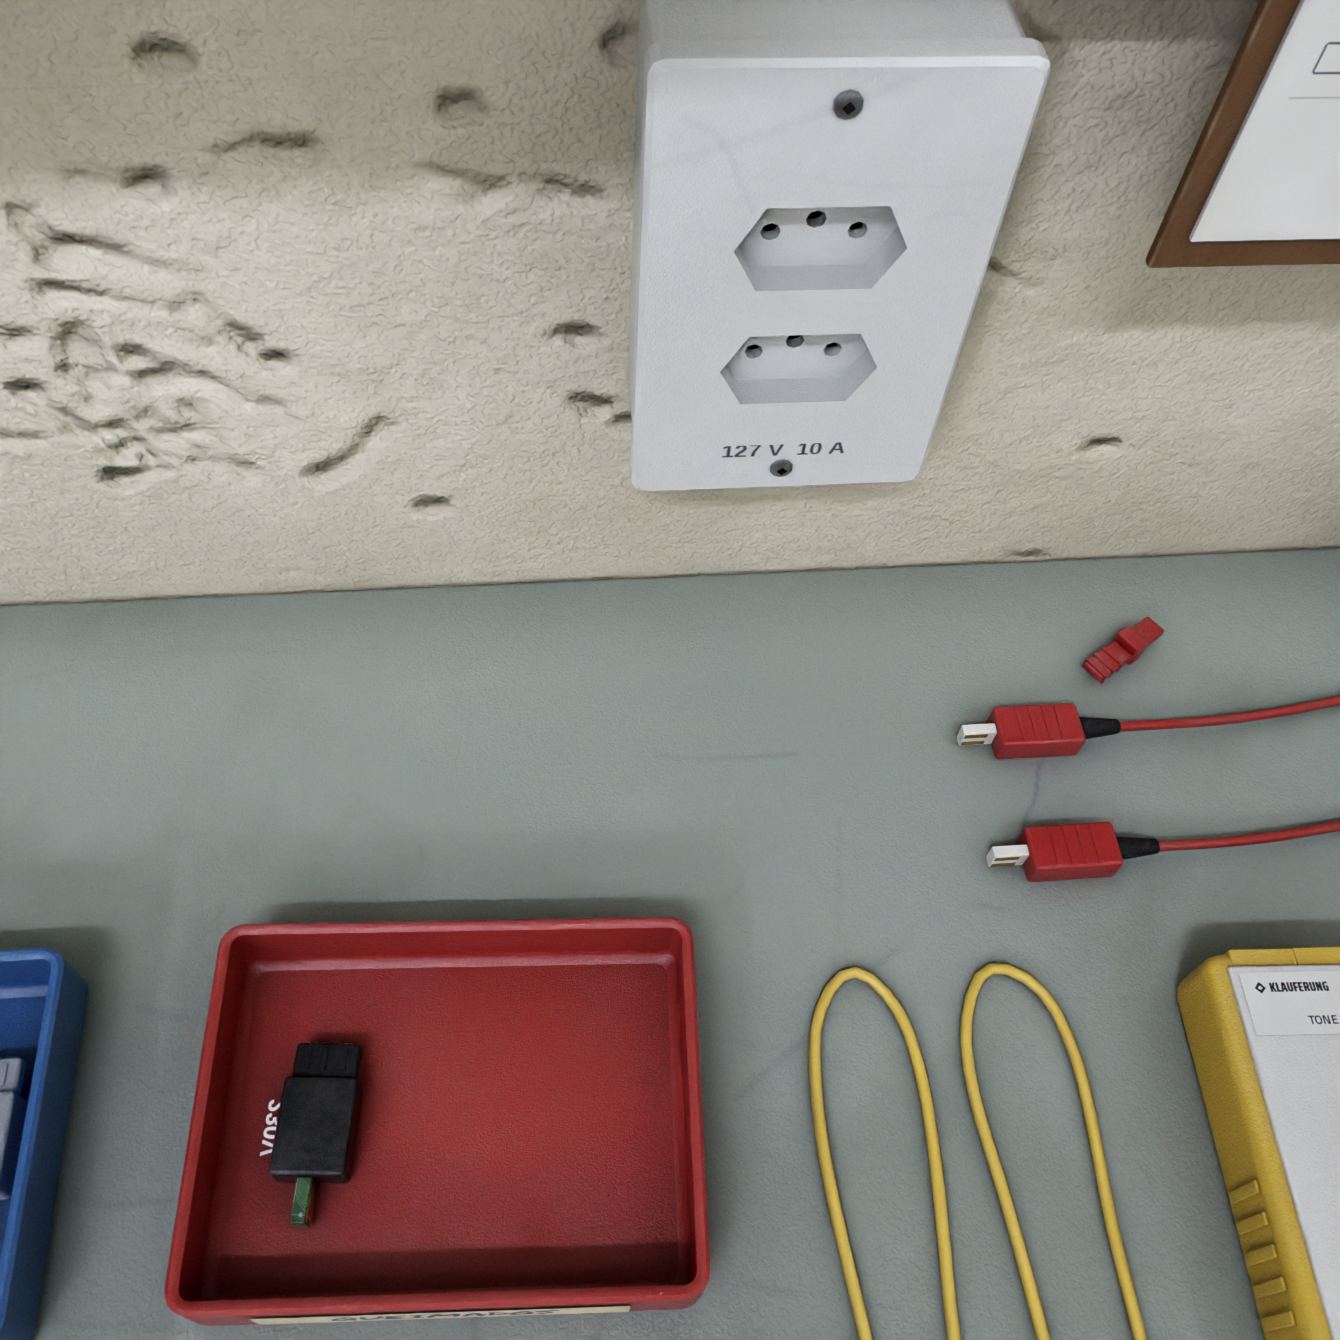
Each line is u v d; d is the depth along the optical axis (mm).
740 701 391
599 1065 327
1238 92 238
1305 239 268
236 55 258
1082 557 431
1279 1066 309
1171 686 402
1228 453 392
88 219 287
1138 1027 342
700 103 237
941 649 406
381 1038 328
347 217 293
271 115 270
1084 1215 315
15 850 354
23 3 246
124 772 369
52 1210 301
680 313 279
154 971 337
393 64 263
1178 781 383
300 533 385
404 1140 314
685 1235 305
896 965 348
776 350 301
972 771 382
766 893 358
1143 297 335
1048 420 372
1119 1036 340
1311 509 420
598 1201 309
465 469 367
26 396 329
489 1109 319
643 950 341
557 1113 320
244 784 368
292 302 311
